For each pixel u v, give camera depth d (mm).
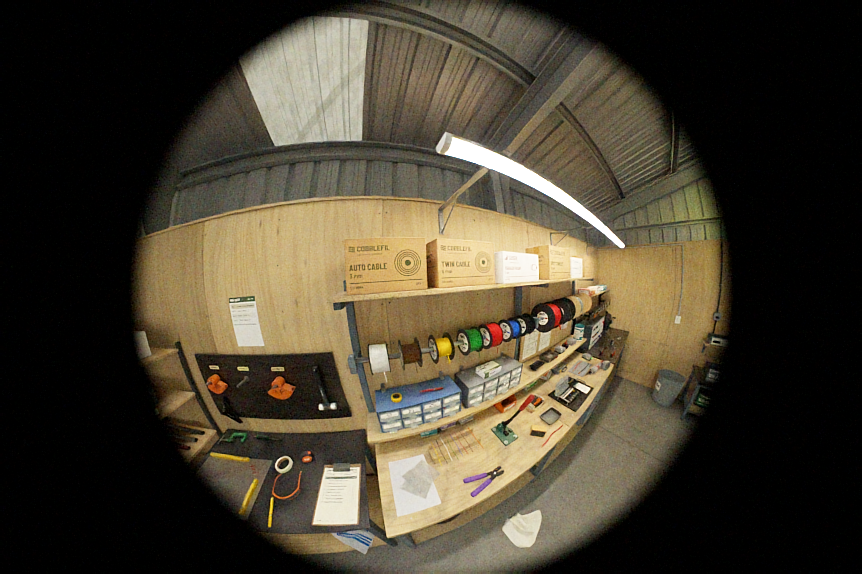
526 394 1036
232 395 472
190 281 371
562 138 879
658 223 1016
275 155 672
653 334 1130
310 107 521
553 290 1394
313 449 570
